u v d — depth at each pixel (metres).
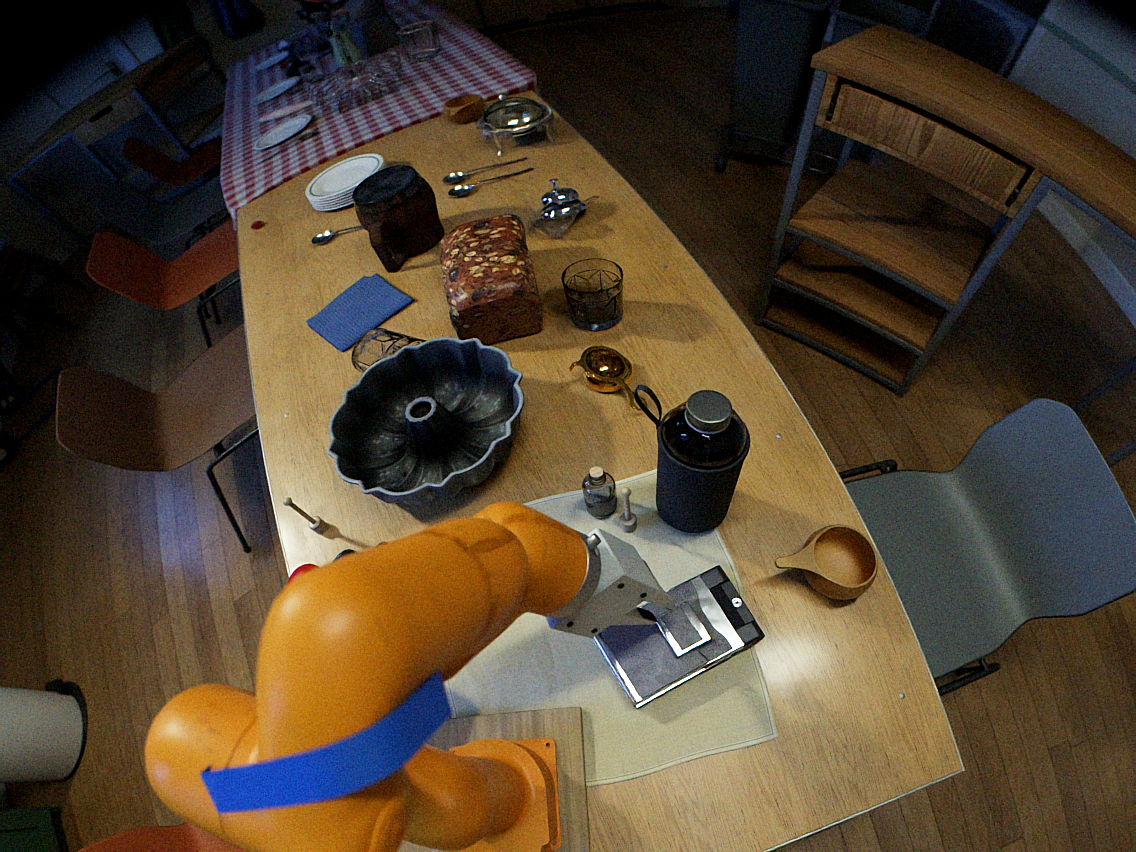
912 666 0.727
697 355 0.681
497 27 0.908
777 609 0.724
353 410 0.626
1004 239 0.597
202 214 0.840
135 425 0.869
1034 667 1.407
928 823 1.463
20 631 1.445
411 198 0.510
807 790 0.748
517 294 0.576
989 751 1.438
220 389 0.947
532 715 0.731
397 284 0.665
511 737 0.734
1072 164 0.340
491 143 0.607
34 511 1.386
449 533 0.300
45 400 1.314
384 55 0.509
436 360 0.633
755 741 0.741
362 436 0.675
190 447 0.967
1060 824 1.452
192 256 0.874
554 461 0.707
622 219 0.643
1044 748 1.431
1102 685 1.403
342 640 0.218
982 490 0.906
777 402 0.688
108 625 1.443
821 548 0.701
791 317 1.246
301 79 0.511
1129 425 1.279
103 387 0.756
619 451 0.704
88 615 1.439
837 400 1.337
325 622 0.214
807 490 0.704
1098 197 0.355
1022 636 1.399
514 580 0.335
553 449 0.705
